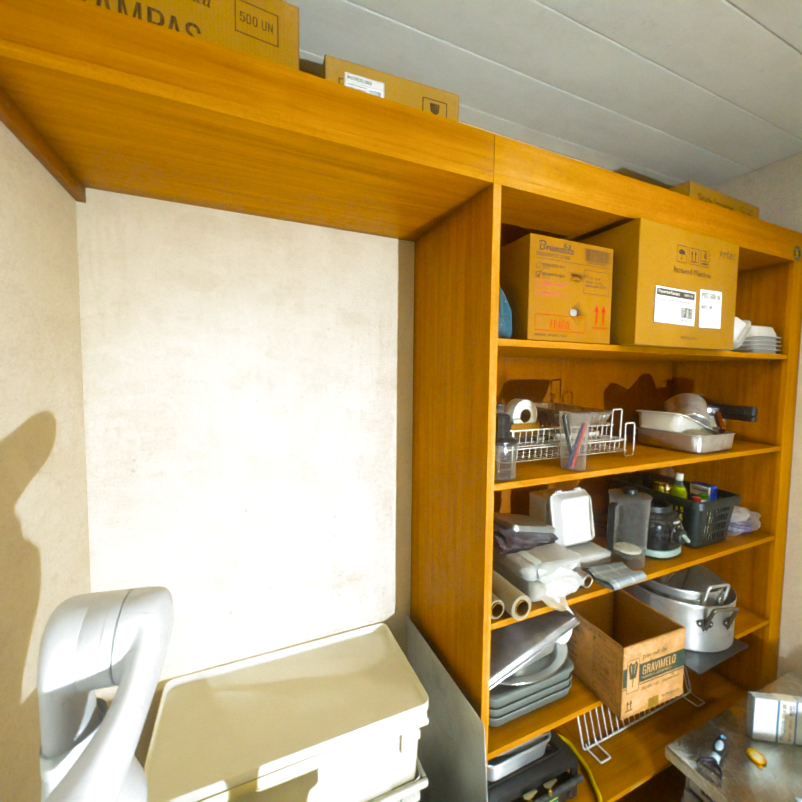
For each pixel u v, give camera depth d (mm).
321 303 1268
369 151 825
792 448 1648
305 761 940
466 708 1049
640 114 1393
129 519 1085
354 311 1315
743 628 1597
